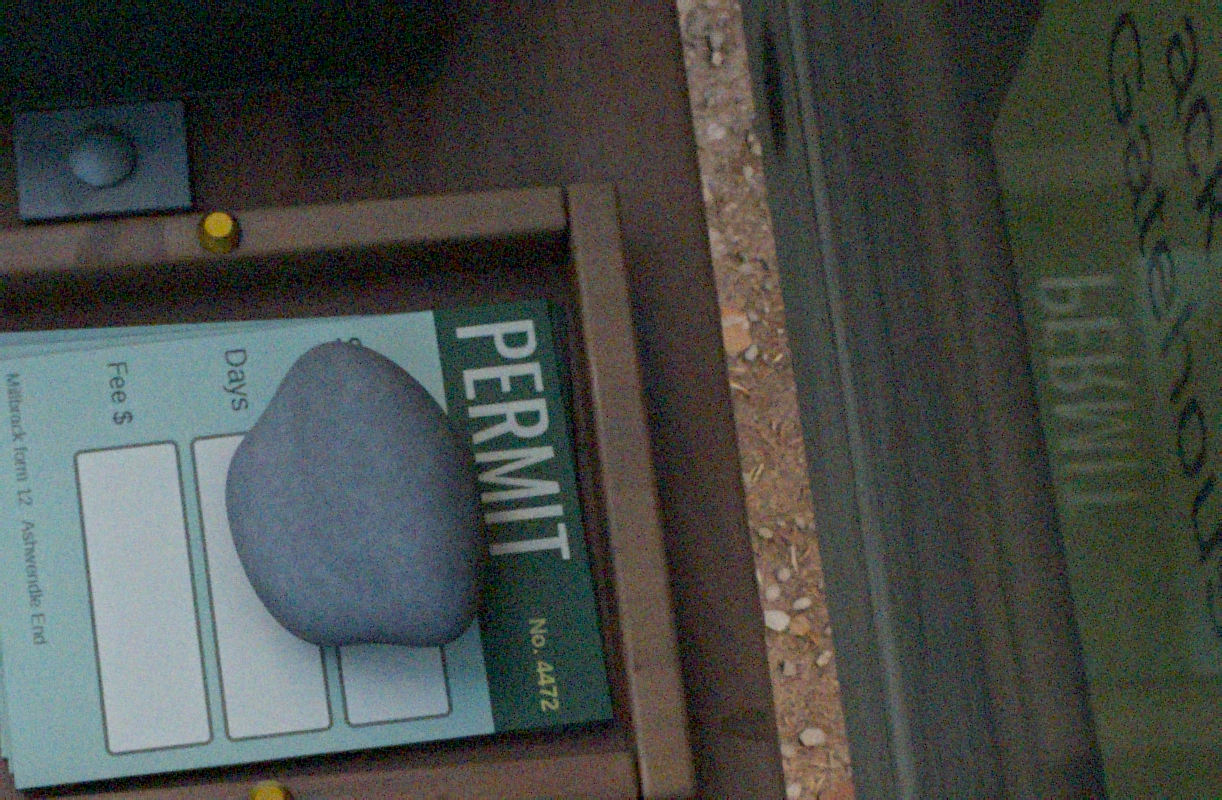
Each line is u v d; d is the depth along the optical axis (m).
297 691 0.653
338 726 0.651
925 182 0.573
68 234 0.670
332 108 0.705
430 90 0.707
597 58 0.709
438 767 0.636
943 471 0.572
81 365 0.674
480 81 0.707
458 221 0.671
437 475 0.632
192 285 0.680
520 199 0.672
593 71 0.708
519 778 0.635
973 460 0.555
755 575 0.675
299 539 0.637
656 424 0.683
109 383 0.673
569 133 0.704
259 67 0.693
